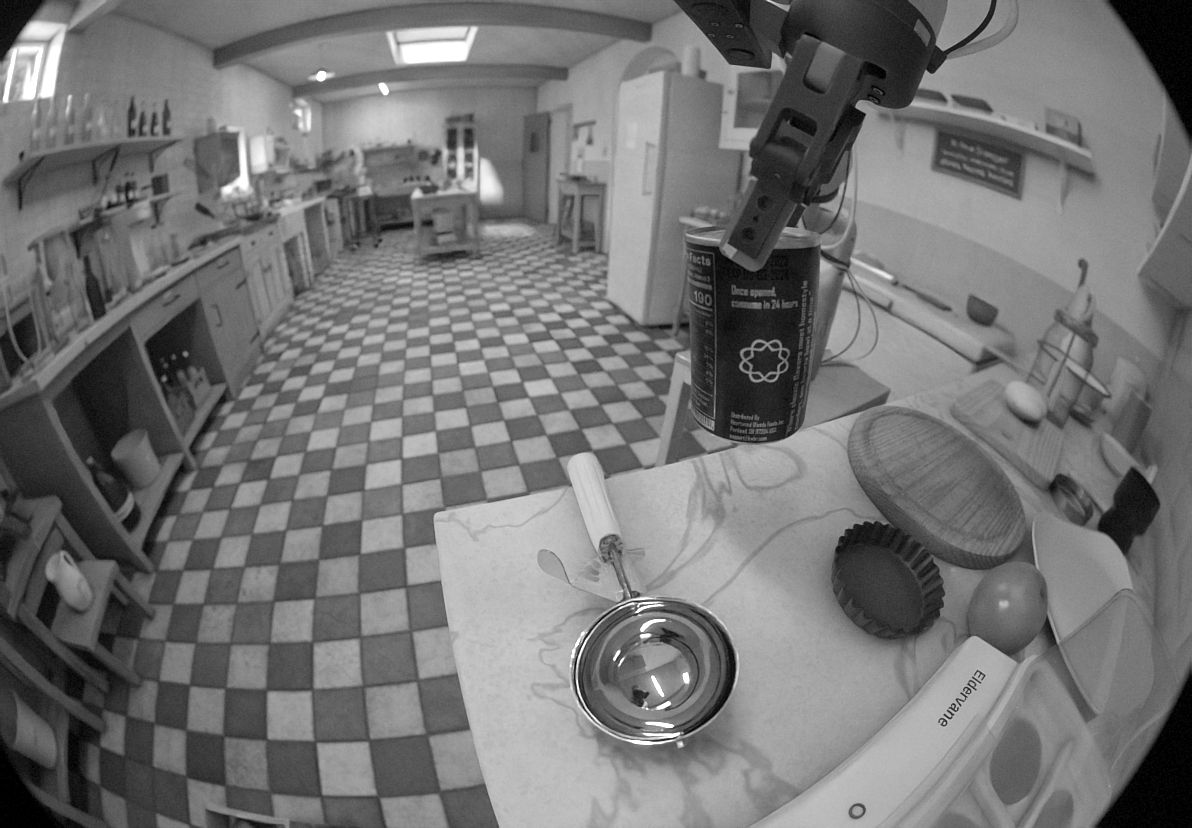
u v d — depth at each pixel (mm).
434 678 872
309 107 4332
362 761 638
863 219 1586
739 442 223
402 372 2174
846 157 419
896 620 196
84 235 839
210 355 1689
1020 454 313
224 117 2061
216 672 705
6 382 342
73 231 731
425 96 5525
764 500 300
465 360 2309
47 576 349
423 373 2170
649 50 2909
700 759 145
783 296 177
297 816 454
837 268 596
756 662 190
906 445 330
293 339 2555
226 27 1265
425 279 3706
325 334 2618
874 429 353
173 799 302
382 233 6250
